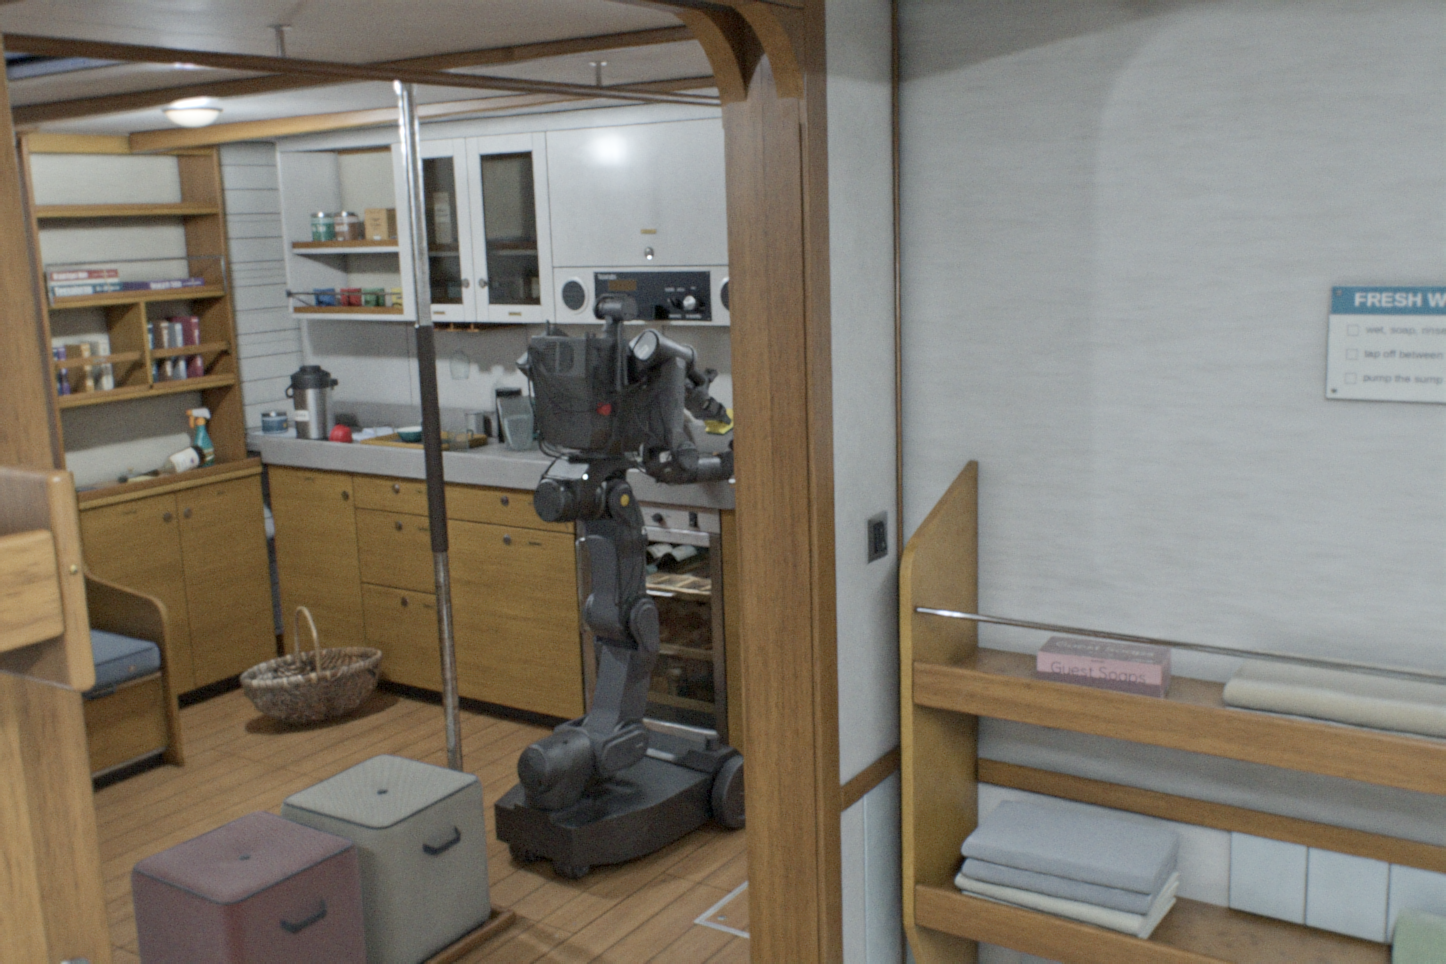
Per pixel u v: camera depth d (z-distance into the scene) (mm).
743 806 4028
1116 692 1636
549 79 3521
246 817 3244
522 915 3564
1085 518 1840
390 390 5612
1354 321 1611
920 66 1857
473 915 3447
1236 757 1567
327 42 2670
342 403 5754
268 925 2918
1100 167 1752
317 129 4360
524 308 4744
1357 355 1616
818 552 1769
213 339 5348
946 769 1890
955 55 1829
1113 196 1749
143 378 5027
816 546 1766
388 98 3898
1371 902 1711
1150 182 1722
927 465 1951
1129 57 1710
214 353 5359
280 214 5716
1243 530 1732
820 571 1777
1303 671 1629
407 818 3237
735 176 1733
